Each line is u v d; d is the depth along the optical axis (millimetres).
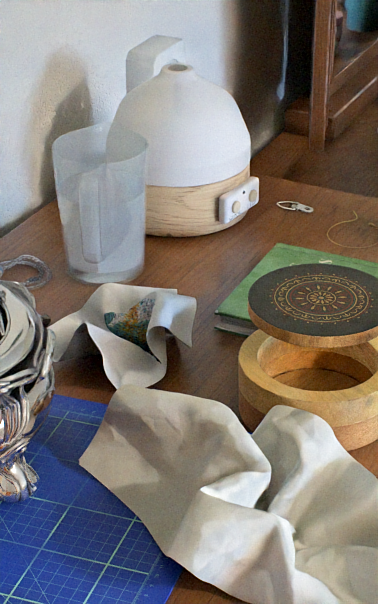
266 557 845
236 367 1111
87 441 1015
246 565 849
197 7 1657
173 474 942
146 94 1296
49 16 1347
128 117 1293
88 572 884
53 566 890
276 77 1954
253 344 1049
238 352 1132
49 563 892
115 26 1476
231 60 1790
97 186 1161
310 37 2046
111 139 1318
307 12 2010
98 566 889
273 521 835
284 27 1938
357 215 1366
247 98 1871
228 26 1756
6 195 1349
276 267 1223
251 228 1341
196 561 821
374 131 1979
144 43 1539
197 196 1295
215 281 1243
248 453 898
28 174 1379
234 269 1264
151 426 940
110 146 1317
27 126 1356
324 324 970
